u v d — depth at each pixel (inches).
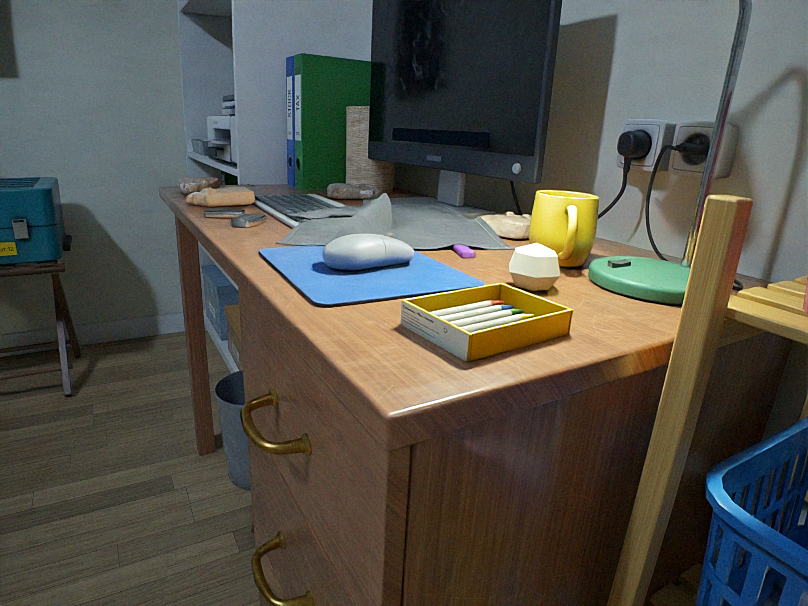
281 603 20.37
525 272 20.63
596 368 15.04
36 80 68.54
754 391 23.50
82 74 71.14
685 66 28.15
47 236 59.20
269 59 50.47
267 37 49.75
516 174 32.26
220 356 80.71
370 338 15.66
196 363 52.99
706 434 22.04
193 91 78.08
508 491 15.63
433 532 14.38
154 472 53.14
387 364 14.00
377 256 21.89
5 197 55.86
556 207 24.25
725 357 20.72
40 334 77.78
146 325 85.79
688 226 29.29
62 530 44.50
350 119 48.12
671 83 29.00
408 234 31.16
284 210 34.50
